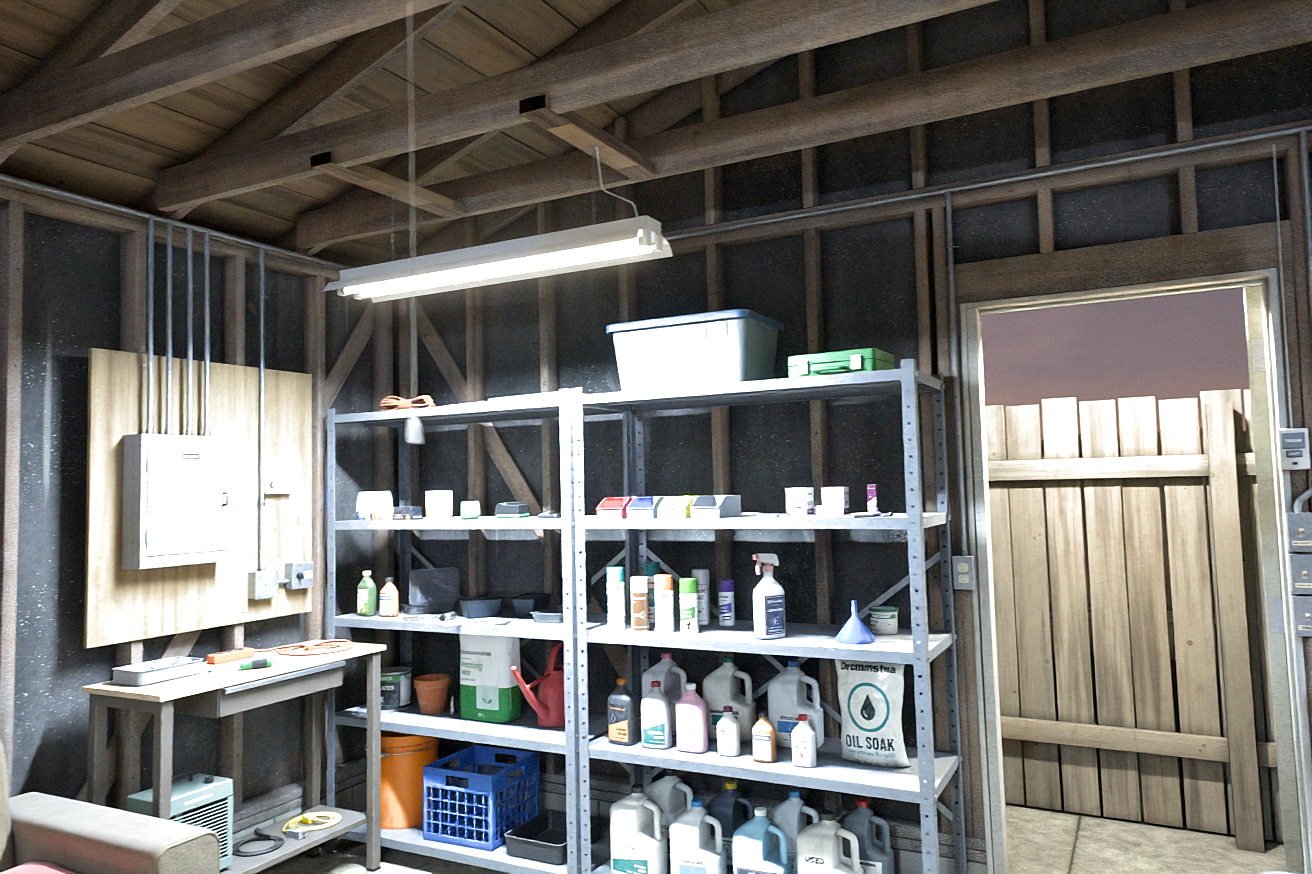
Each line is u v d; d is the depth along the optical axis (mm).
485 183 3406
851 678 3013
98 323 3265
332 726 3833
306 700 3946
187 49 2308
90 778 3028
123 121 3054
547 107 2517
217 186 3174
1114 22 3091
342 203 3830
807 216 3456
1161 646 3919
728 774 3001
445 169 3899
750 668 3594
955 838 3096
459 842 3569
